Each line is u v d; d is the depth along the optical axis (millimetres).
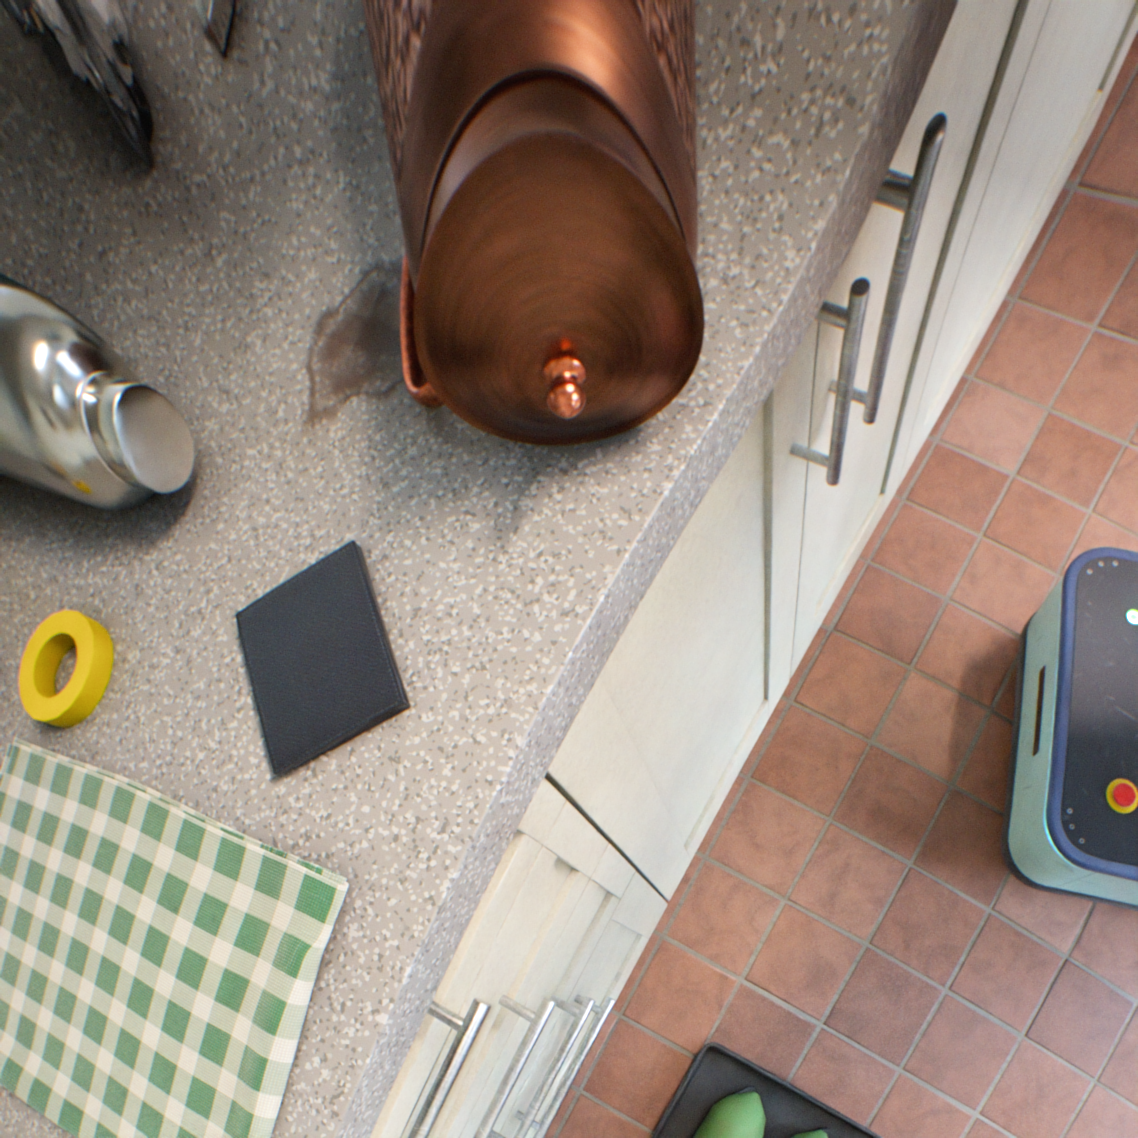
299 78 274
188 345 298
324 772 306
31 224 308
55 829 334
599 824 563
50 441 257
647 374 222
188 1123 332
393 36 167
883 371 405
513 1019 632
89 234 302
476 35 156
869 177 253
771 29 237
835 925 1140
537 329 194
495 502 279
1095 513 975
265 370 292
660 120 169
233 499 302
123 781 327
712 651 601
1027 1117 1111
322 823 308
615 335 200
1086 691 796
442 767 295
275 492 297
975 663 1049
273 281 286
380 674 289
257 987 314
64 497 322
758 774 1136
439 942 321
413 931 305
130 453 260
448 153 167
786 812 1134
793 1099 1174
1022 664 957
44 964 344
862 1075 1155
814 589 789
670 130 172
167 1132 335
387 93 177
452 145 165
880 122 240
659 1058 1214
